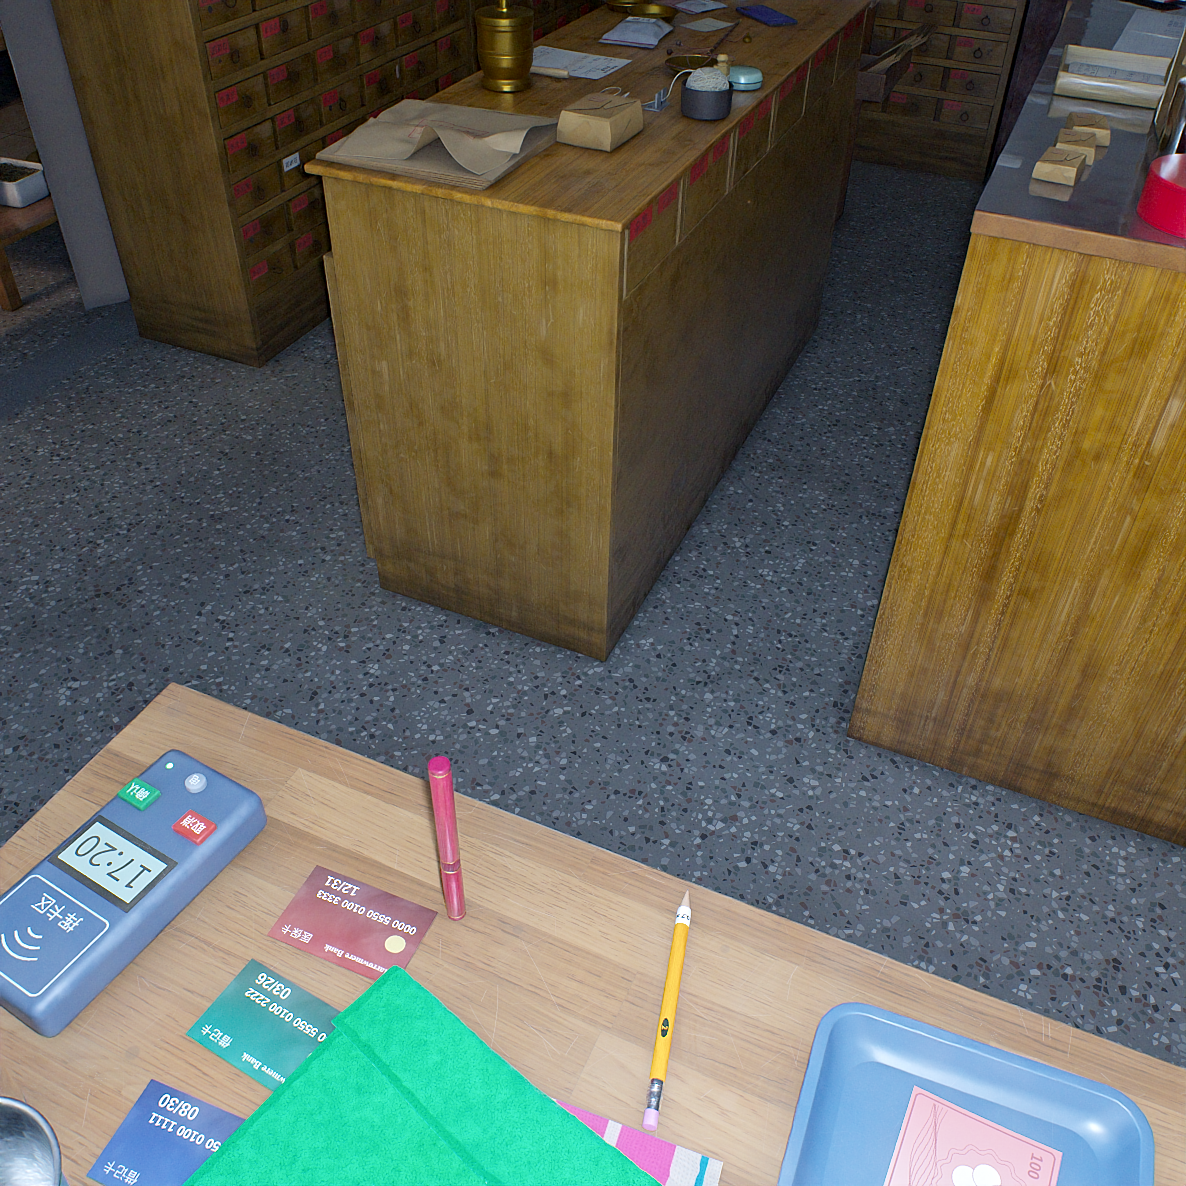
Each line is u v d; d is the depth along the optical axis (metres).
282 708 1.998
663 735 1.962
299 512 2.449
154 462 2.592
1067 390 1.418
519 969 0.629
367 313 1.828
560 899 0.665
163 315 2.967
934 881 1.734
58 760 1.897
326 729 1.961
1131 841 1.796
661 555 2.262
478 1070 0.575
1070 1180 0.537
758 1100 0.573
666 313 1.840
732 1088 0.578
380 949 0.636
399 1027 0.596
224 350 2.948
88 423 2.719
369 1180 0.537
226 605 2.210
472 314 1.738
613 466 1.812
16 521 2.412
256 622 2.173
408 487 2.040
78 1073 0.578
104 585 2.252
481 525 2.018
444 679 2.060
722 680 2.068
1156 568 1.514
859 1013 0.586
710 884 1.726
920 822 1.822
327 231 3.029
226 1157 0.544
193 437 2.675
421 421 1.925
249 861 0.682
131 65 2.507
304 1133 0.554
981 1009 0.613
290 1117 0.560
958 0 3.732
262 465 2.587
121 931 0.606
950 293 3.337
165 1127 0.556
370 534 2.170
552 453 1.842
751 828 1.809
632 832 1.800
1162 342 1.331
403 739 1.946
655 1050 0.586
